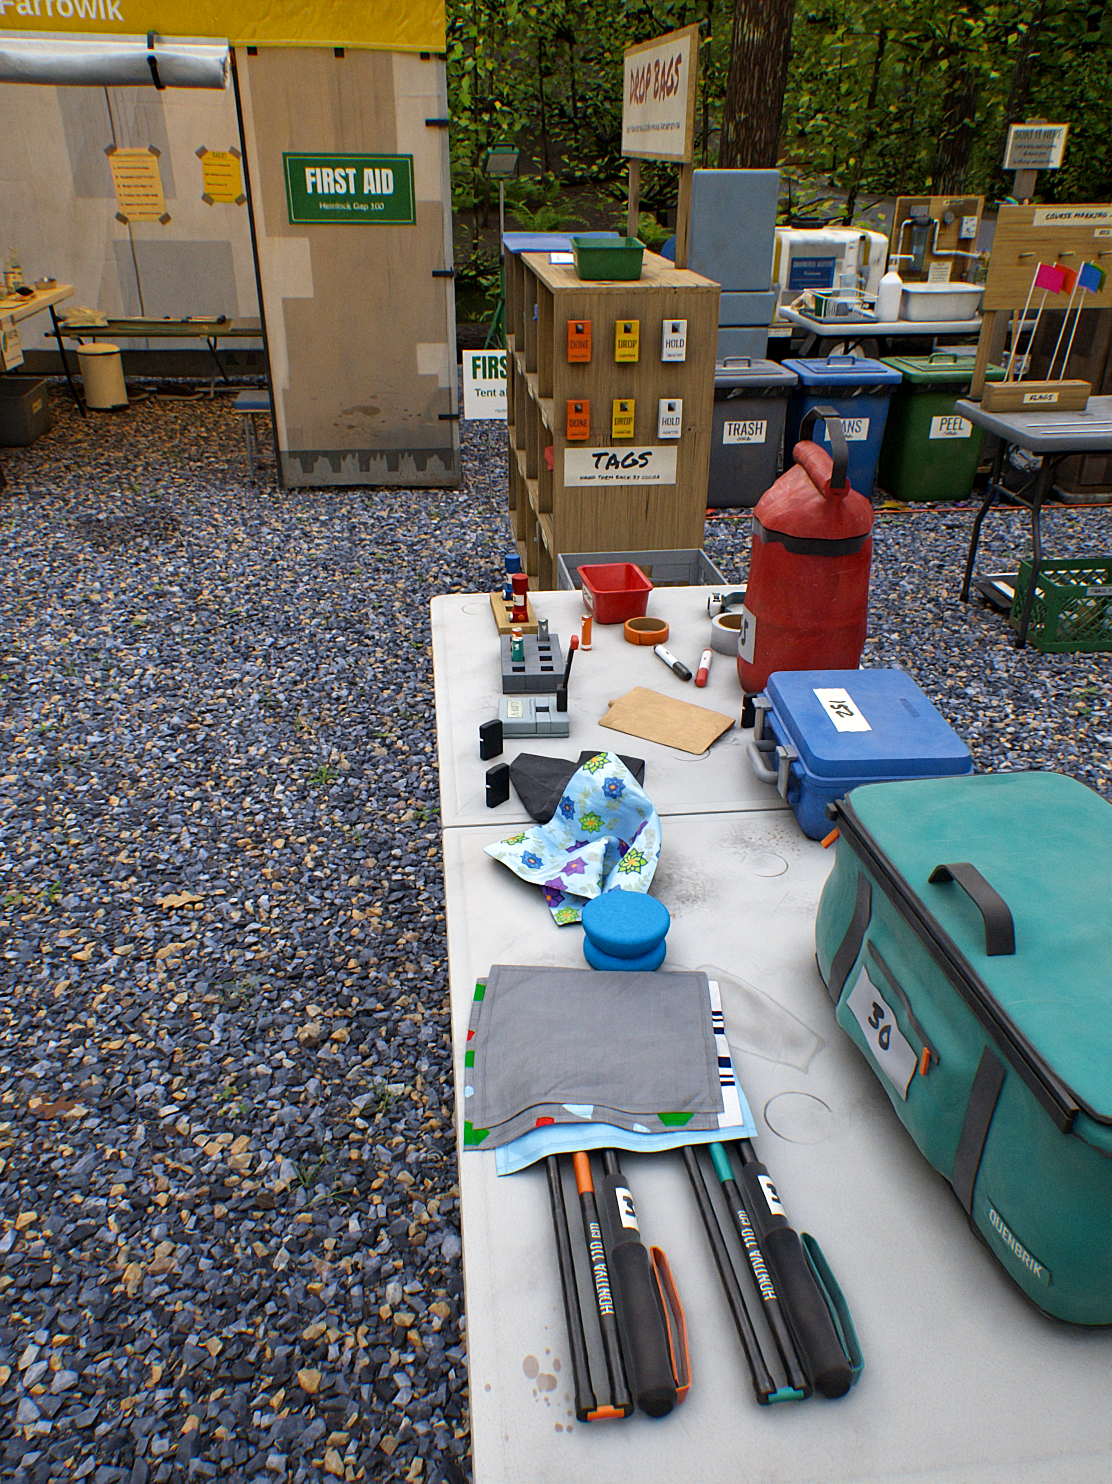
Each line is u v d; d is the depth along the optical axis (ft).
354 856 9.406
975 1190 3.169
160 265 26.337
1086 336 17.973
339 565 15.732
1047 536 17.183
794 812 5.240
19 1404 5.380
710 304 9.595
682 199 10.423
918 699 5.398
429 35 16.250
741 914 4.601
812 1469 2.705
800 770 4.991
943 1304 3.082
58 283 26.218
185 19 15.861
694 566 10.256
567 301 9.453
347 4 16.002
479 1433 2.771
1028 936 3.277
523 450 13.924
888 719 5.209
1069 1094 2.774
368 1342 5.658
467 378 17.305
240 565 15.768
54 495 18.654
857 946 3.863
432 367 18.274
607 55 57.897
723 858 4.959
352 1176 6.505
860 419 17.915
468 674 6.647
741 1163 3.487
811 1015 4.075
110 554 16.188
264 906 8.801
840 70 39.178
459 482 19.641
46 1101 7.021
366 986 7.980
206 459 20.871
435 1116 6.944
